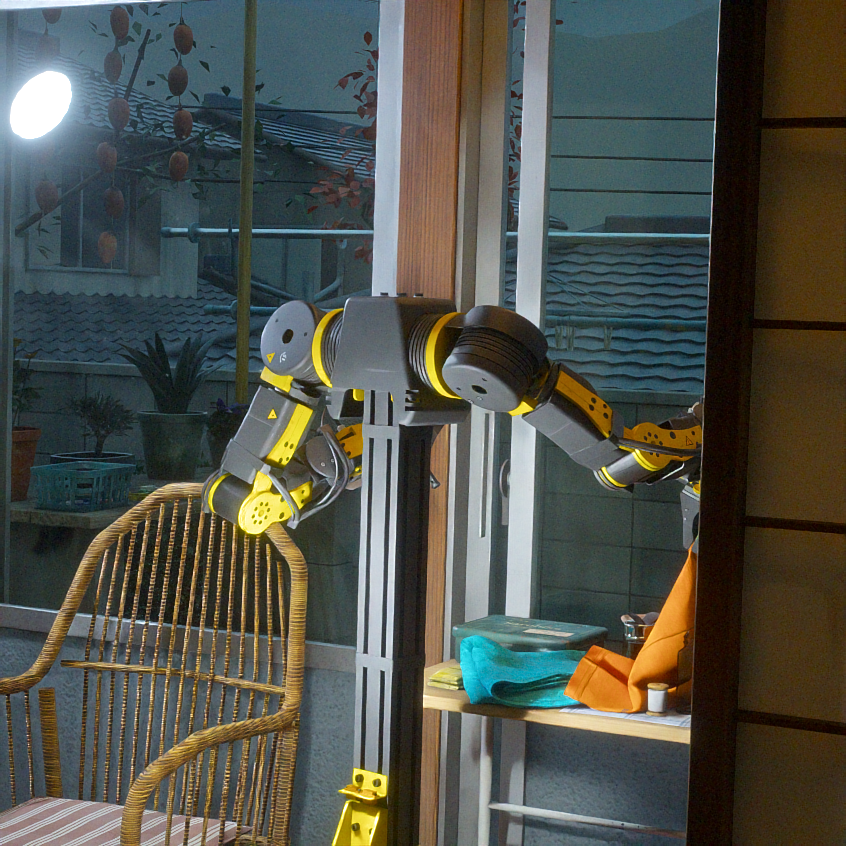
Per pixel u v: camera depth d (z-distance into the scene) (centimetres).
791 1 144.9
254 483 240.5
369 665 234.2
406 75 299.8
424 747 303.6
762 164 146.4
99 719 322.0
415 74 299.0
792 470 146.4
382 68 304.2
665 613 254.5
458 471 301.1
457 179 297.4
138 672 319.1
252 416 242.2
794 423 146.2
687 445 231.4
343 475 251.9
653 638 253.6
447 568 301.5
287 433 241.1
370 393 233.1
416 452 232.8
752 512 148.0
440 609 301.3
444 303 232.6
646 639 257.2
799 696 147.0
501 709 251.9
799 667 146.9
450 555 301.2
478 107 300.1
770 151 146.1
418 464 233.2
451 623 301.9
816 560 145.9
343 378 232.6
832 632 145.6
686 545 255.6
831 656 145.7
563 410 222.8
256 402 242.4
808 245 145.1
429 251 299.3
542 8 291.3
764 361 147.1
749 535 148.2
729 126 144.7
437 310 231.2
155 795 315.0
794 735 147.3
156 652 318.0
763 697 148.3
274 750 306.6
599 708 249.7
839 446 144.7
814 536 145.9
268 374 242.0
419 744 236.8
